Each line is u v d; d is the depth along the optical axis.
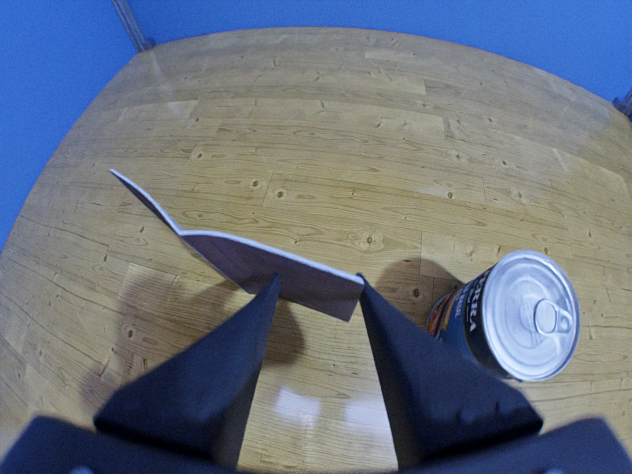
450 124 0.350
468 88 0.387
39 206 0.374
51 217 0.356
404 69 0.416
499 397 0.053
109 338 0.262
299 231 0.297
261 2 0.474
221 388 0.066
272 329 0.256
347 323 0.252
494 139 0.334
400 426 0.062
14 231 0.360
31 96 0.340
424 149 0.332
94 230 0.329
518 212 0.282
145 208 0.334
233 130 0.377
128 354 0.253
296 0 0.462
